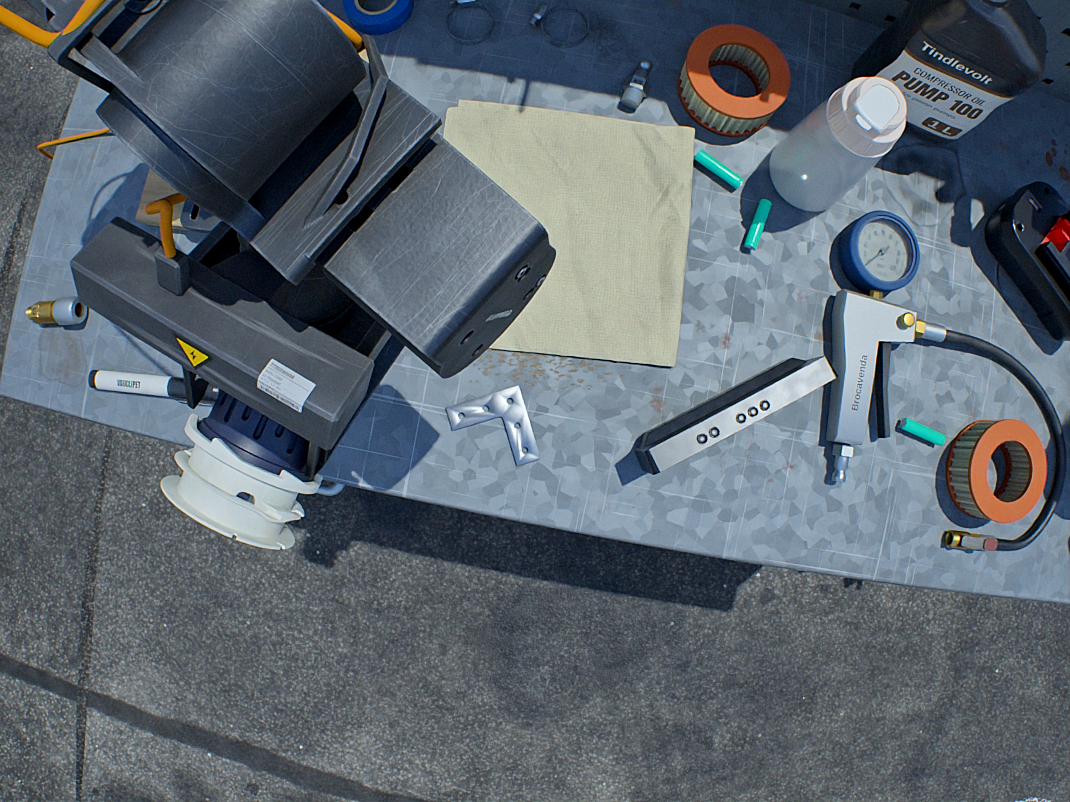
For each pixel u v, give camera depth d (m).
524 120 0.568
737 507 0.562
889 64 0.491
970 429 0.561
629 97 0.556
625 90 0.561
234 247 0.327
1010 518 0.521
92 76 0.153
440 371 0.239
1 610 1.397
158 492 1.413
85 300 0.243
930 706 1.406
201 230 0.542
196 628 1.403
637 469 0.563
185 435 0.562
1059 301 0.521
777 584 1.415
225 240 0.317
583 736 1.401
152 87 0.147
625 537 0.561
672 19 0.577
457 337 0.224
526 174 0.566
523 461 0.558
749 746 1.402
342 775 1.394
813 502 0.563
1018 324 0.569
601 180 0.567
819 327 0.568
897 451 0.565
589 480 0.562
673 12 0.577
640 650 1.408
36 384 0.562
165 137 0.156
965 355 0.568
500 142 0.567
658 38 0.576
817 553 0.561
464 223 0.218
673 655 1.408
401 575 1.411
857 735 1.403
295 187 0.205
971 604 1.415
